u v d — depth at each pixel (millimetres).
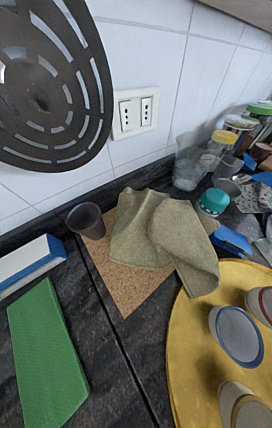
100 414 123
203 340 159
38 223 221
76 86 115
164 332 169
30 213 215
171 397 124
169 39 156
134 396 132
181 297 193
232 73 277
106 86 130
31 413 120
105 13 109
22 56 99
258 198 318
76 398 126
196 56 196
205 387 132
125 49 138
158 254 228
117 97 166
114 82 157
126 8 115
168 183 377
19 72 87
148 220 285
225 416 101
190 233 234
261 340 125
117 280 212
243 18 181
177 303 188
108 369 146
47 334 162
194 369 142
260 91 437
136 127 224
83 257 250
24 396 128
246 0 132
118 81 158
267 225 264
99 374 143
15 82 90
